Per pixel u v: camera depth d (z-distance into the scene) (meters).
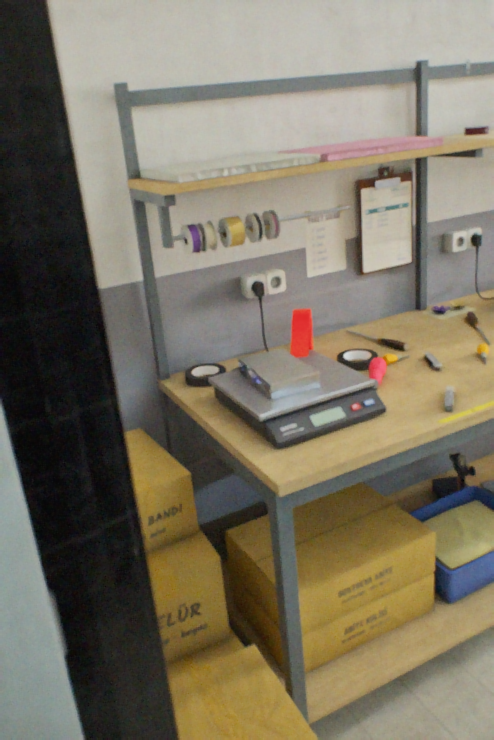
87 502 0.851
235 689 1.532
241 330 2.115
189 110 1.838
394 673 1.809
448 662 2.048
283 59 1.922
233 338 2.110
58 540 0.861
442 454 2.720
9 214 0.710
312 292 2.199
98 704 0.966
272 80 1.899
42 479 0.827
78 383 0.812
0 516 0.768
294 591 1.531
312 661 1.833
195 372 1.987
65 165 0.734
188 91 1.798
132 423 2.032
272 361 1.743
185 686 1.553
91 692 0.954
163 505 1.691
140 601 0.948
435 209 2.338
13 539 0.783
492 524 2.207
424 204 2.256
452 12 2.139
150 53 1.748
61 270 0.764
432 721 1.863
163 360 1.973
